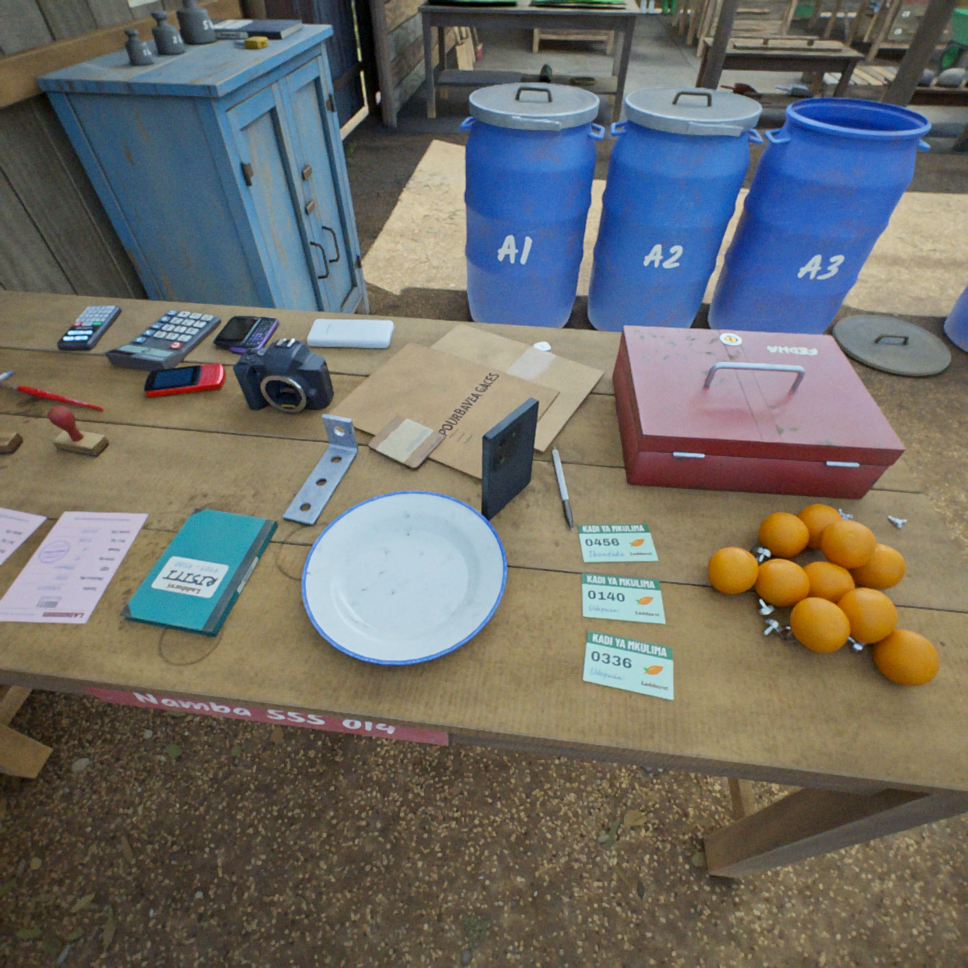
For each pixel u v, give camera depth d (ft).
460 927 3.191
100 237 4.834
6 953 3.104
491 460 1.853
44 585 1.904
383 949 3.123
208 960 3.087
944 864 3.412
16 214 4.028
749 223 6.474
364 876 3.356
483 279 6.974
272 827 3.531
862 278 8.728
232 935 3.162
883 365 6.955
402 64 14.835
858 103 6.165
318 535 2.065
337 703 1.633
